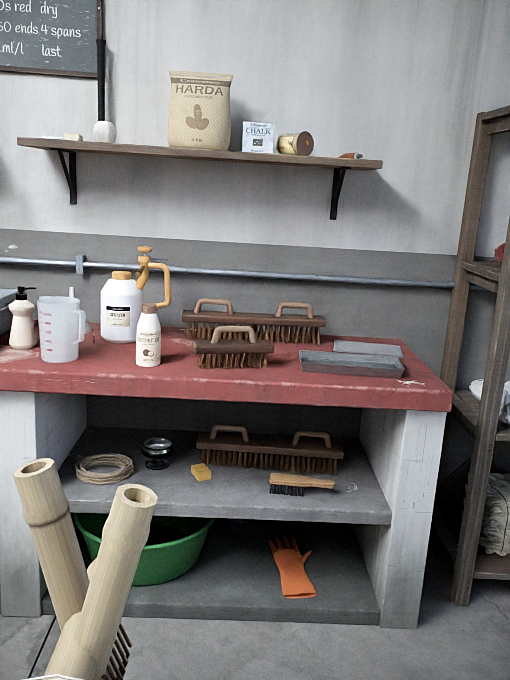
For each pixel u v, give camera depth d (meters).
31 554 1.676
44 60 1.842
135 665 1.579
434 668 1.632
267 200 1.968
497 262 1.998
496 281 1.747
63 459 1.867
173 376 1.540
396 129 1.924
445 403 1.567
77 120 1.894
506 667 1.653
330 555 2.013
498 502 1.907
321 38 1.854
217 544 2.035
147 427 2.149
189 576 1.863
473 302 2.068
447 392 1.561
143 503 0.499
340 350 1.876
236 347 1.610
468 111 1.917
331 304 2.057
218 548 2.013
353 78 1.884
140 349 1.595
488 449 1.755
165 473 1.829
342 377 1.618
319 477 1.864
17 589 1.702
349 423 2.165
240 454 1.882
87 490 1.704
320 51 1.863
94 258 1.999
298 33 1.849
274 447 1.861
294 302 2.052
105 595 0.510
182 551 1.793
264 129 1.776
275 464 1.884
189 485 1.766
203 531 1.814
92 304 2.036
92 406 2.125
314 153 1.936
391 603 1.744
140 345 1.592
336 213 1.978
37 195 1.946
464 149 1.945
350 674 1.593
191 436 2.104
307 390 1.549
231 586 1.829
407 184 1.967
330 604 1.778
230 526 2.115
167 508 1.664
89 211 1.962
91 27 1.823
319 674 1.586
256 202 1.968
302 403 1.557
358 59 1.871
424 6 1.840
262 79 1.878
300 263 2.020
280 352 1.824
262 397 1.550
